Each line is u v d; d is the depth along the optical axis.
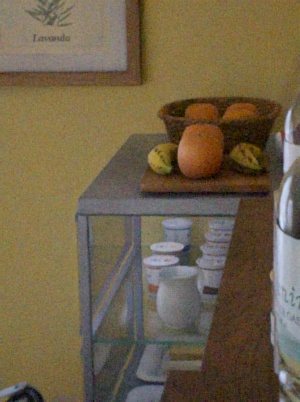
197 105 2.341
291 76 2.523
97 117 2.596
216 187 1.907
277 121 2.549
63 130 2.612
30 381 2.760
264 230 1.582
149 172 2.009
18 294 2.714
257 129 2.205
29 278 2.702
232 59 2.530
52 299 2.707
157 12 2.527
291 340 0.399
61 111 2.602
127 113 2.585
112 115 2.590
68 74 2.559
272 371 1.083
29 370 2.754
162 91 2.564
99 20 2.538
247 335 1.179
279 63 2.520
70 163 2.627
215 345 1.152
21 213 2.668
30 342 2.738
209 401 0.618
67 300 2.703
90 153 2.616
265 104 2.388
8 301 2.721
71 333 2.720
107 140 2.605
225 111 2.444
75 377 2.744
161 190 1.916
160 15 2.527
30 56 2.573
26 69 2.580
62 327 2.720
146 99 2.573
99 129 2.601
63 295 2.702
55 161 2.631
